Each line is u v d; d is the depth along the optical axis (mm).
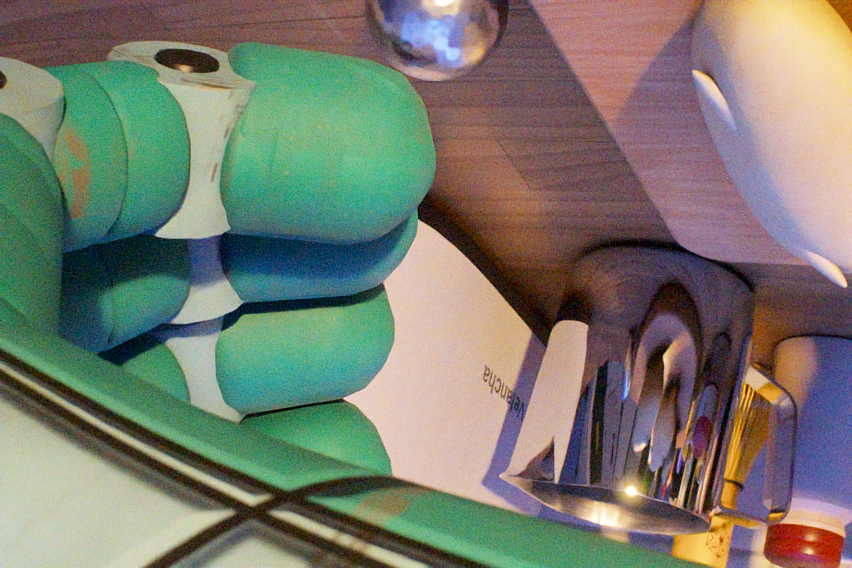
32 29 454
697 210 406
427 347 496
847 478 516
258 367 143
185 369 141
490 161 463
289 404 150
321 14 391
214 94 100
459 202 508
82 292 112
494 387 555
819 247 313
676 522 513
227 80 102
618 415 463
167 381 137
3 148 75
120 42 446
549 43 372
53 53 470
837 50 255
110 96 94
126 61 100
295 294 134
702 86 280
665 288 478
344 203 108
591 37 323
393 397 478
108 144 91
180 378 138
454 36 315
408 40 317
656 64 327
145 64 102
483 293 536
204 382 143
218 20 412
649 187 399
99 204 92
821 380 529
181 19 418
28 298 62
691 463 460
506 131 436
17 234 67
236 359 142
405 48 319
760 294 514
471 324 528
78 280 112
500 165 464
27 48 471
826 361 531
